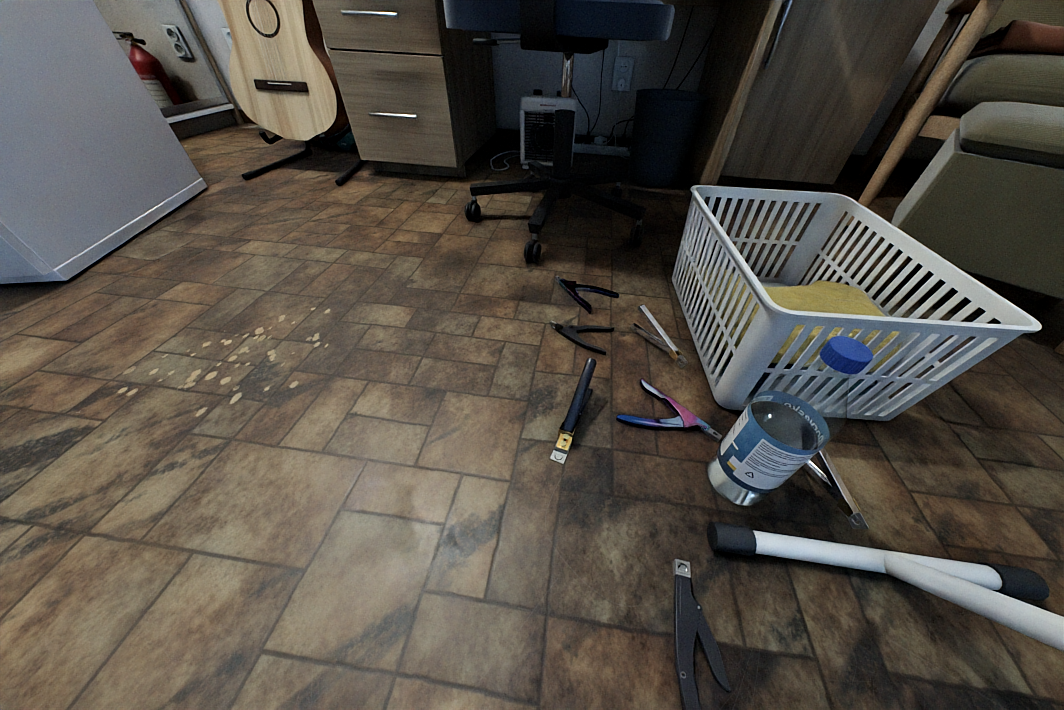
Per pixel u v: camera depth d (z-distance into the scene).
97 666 0.335
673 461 0.514
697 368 0.655
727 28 1.210
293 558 0.406
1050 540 0.452
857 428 0.569
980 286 0.484
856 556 0.405
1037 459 0.539
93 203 0.837
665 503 0.469
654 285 0.856
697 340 0.685
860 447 0.543
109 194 0.875
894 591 0.404
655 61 1.477
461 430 0.539
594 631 0.368
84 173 0.824
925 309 0.551
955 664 0.359
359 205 1.137
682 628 0.365
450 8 0.676
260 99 1.205
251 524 0.431
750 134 1.222
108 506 0.440
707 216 0.652
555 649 0.356
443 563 0.408
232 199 1.134
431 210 1.129
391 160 1.287
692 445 0.535
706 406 0.590
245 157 1.445
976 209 0.680
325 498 0.457
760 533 0.420
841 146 1.211
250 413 0.547
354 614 0.371
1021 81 0.820
